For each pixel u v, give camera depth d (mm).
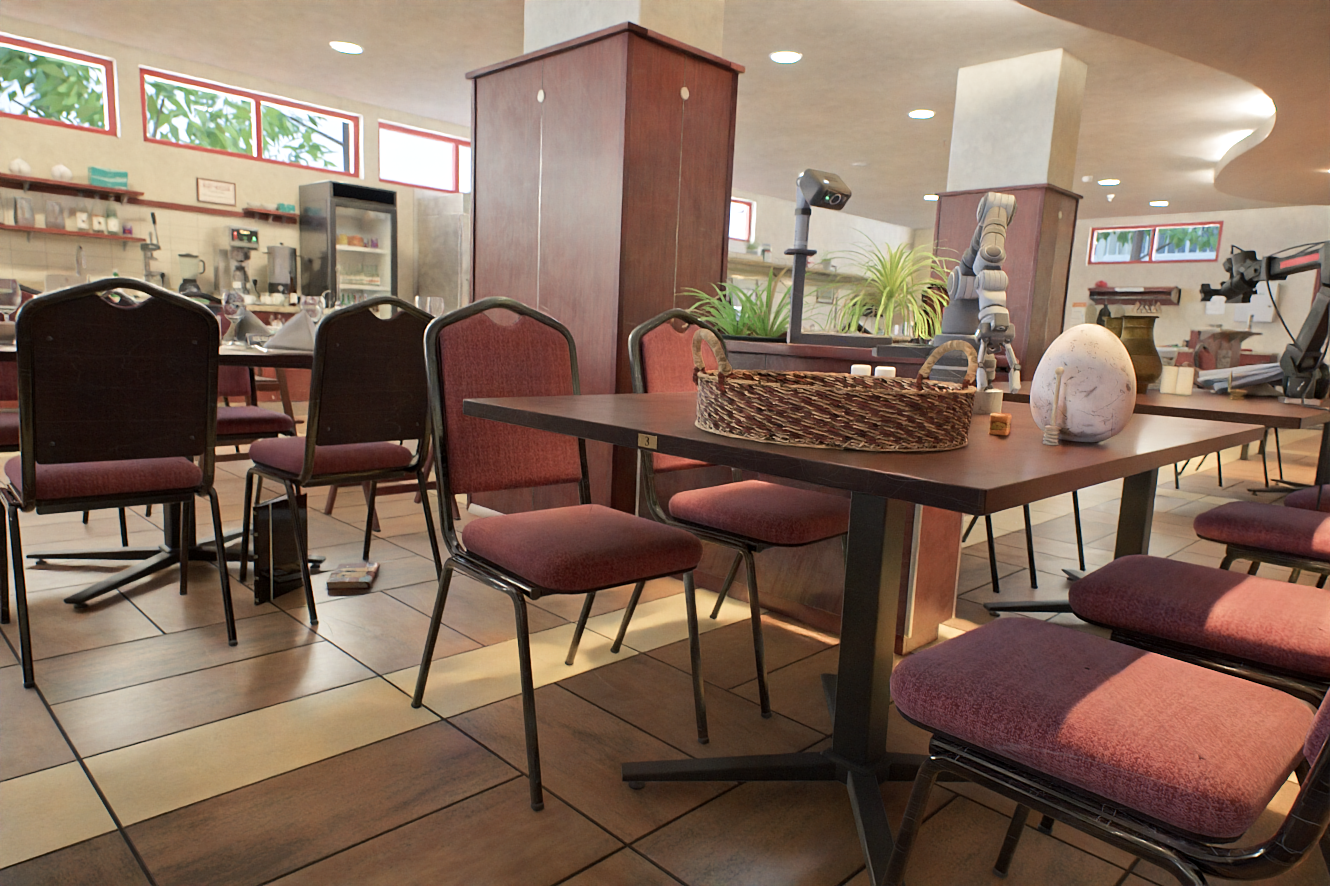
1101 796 928
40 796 1551
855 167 9656
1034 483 909
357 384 2453
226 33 6054
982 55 5718
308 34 5963
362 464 2609
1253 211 11460
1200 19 4457
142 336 2020
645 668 2222
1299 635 1328
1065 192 5761
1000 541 3830
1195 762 887
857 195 11572
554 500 3465
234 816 1508
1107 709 990
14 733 1768
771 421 1076
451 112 7978
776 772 1651
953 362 1664
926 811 1621
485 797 1595
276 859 1396
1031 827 1592
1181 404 2235
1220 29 4587
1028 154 5708
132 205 6617
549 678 2133
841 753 1667
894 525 1589
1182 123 7259
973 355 1225
